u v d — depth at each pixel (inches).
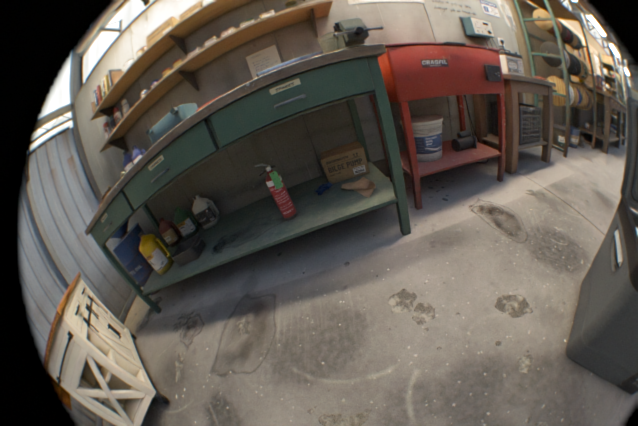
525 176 45.99
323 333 29.64
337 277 38.05
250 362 27.59
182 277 37.41
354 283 35.89
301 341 29.29
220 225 52.22
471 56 26.98
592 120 56.53
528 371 15.39
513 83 32.29
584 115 54.77
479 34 34.24
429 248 37.20
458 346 22.28
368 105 50.28
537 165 48.77
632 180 6.28
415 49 26.27
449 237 37.77
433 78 29.96
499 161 44.20
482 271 29.65
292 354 27.74
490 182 48.18
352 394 21.32
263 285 41.45
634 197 6.53
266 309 36.05
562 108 53.35
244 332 32.68
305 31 34.86
